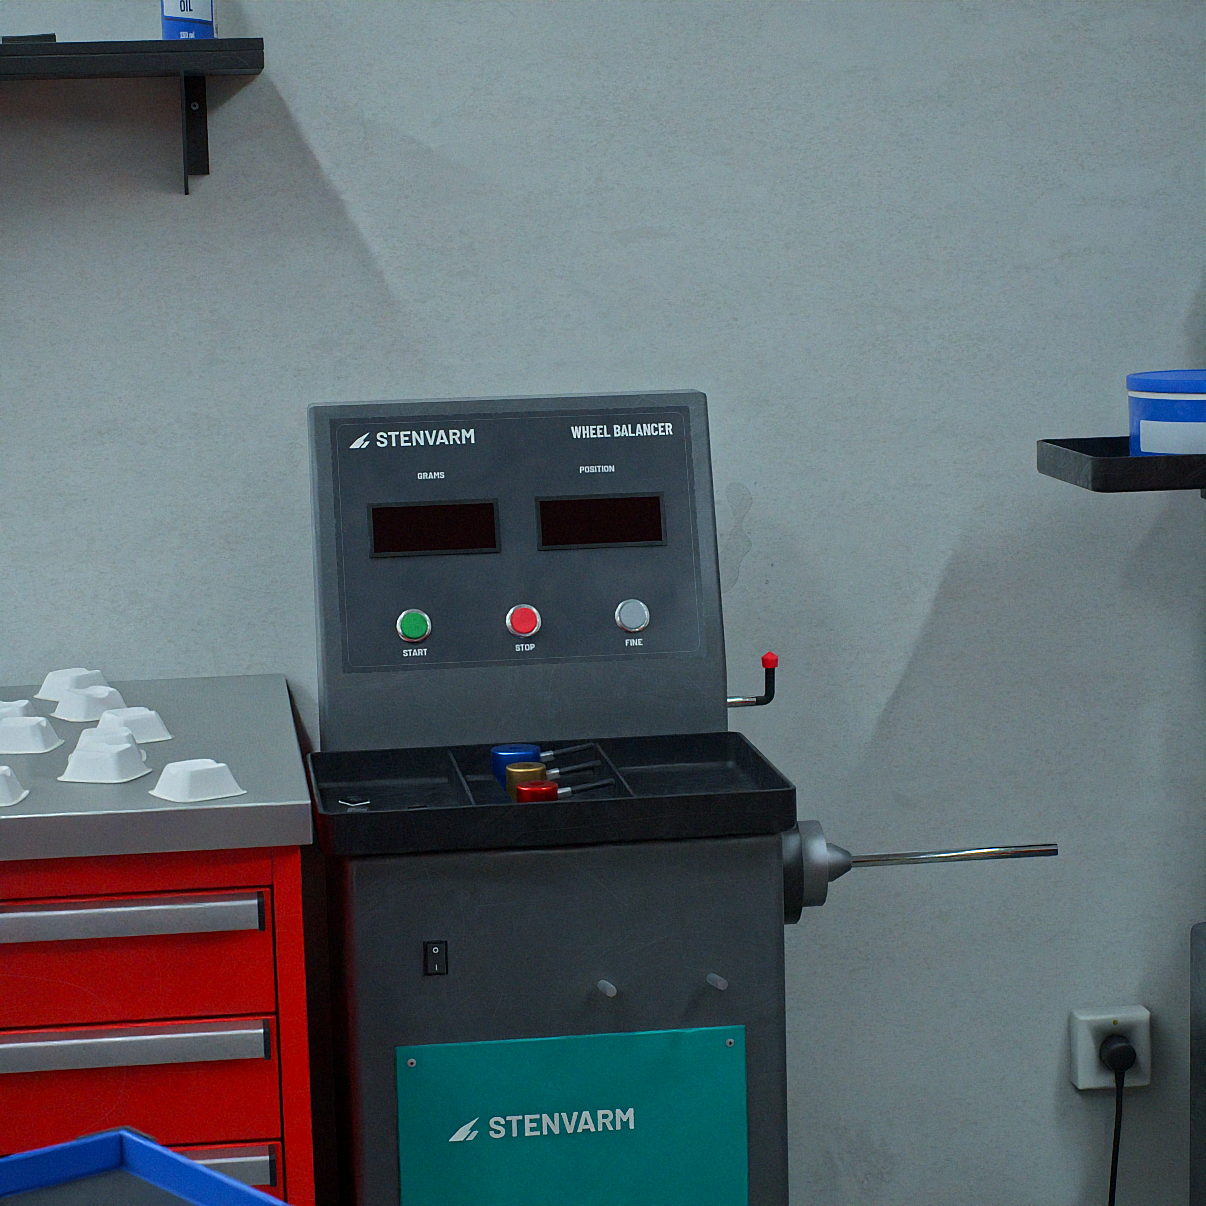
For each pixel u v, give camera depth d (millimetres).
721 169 3234
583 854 2769
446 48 3178
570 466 3071
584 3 3191
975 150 3268
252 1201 1581
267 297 3189
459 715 3027
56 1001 2602
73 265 3158
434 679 3020
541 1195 2804
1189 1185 3346
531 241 3217
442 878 2755
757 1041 2815
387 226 3195
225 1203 1603
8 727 2825
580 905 2775
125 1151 1684
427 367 3221
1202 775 3397
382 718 3017
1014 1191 3434
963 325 3292
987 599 3337
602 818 2747
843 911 3363
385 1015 2765
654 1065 2801
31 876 2584
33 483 3182
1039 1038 3414
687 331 3253
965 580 3330
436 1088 2777
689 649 3055
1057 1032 3415
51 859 2585
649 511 3070
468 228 3207
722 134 3229
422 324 3214
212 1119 2634
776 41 3223
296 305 3194
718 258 3246
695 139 3226
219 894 2607
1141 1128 3445
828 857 2991
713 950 2798
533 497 3062
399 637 3022
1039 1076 3420
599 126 3211
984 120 3264
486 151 3198
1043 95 3269
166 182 3159
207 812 2563
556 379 3241
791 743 3329
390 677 3015
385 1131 2780
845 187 3254
